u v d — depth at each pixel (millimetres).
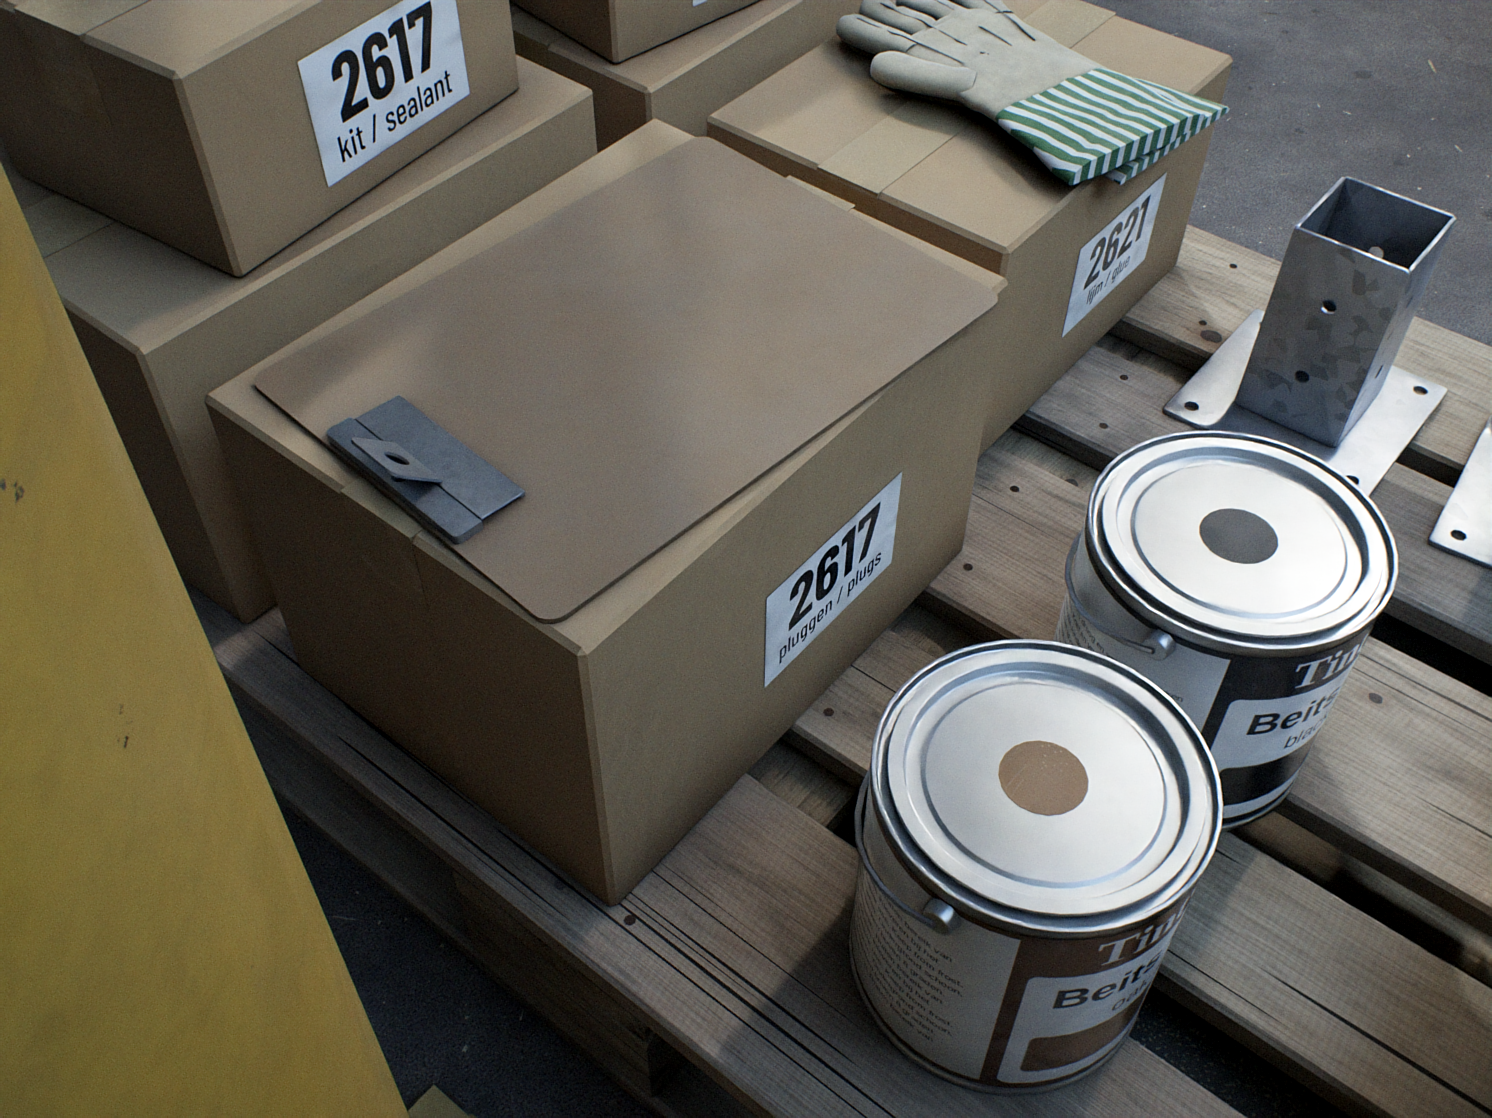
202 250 780
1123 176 917
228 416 711
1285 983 747
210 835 181
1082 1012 645
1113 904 592
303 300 809
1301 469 766
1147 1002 799
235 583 875
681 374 726
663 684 686
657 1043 783
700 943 760
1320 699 734
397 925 924
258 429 702
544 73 928
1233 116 1584
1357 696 872
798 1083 710
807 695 848
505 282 776
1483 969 886
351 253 821
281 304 798
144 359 745
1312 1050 724
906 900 629
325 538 722
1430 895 798
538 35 1041
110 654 152
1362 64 1659
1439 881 790
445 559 646
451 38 839
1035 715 661
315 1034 227
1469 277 1390
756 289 774
